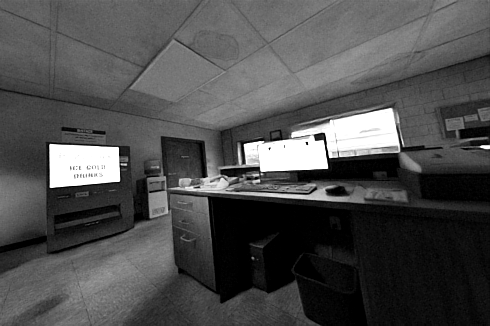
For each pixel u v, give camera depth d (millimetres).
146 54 1475
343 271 829
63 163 1711
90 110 2461
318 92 2528
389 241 431
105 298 982
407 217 409
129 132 2834
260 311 823
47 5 1005
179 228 1123
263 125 3766
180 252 1116
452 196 401
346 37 1434
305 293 760
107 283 1118
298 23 1257
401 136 2301
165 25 1197
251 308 844
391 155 811
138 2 1024
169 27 1216
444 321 372
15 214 1822
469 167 404
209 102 2626
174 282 1082
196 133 3981
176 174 3495
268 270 961
